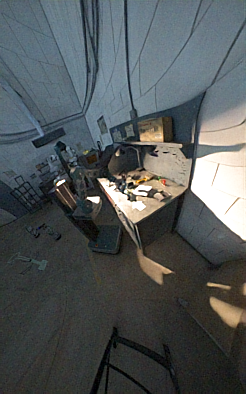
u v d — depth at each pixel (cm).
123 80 78.9
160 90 56.9
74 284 112.4
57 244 179.7
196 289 79.1
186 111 49.5
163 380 60.5
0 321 104.6
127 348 67.1
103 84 108.4
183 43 43.9
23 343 87.1
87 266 133.6
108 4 71.0
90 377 66.8
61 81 214.2
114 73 84.5
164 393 59.4
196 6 41.0
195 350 62.8
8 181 261.8
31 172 289.8
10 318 102.6
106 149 190.9
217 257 80.0
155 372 61.7
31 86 201.9
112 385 63.4
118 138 158.7
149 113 78.4
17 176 268.7
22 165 262.2
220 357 61.6
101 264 132.6
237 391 58.4
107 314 80.9
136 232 93.7
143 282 101.3
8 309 109.2
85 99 183.6
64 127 273.4
